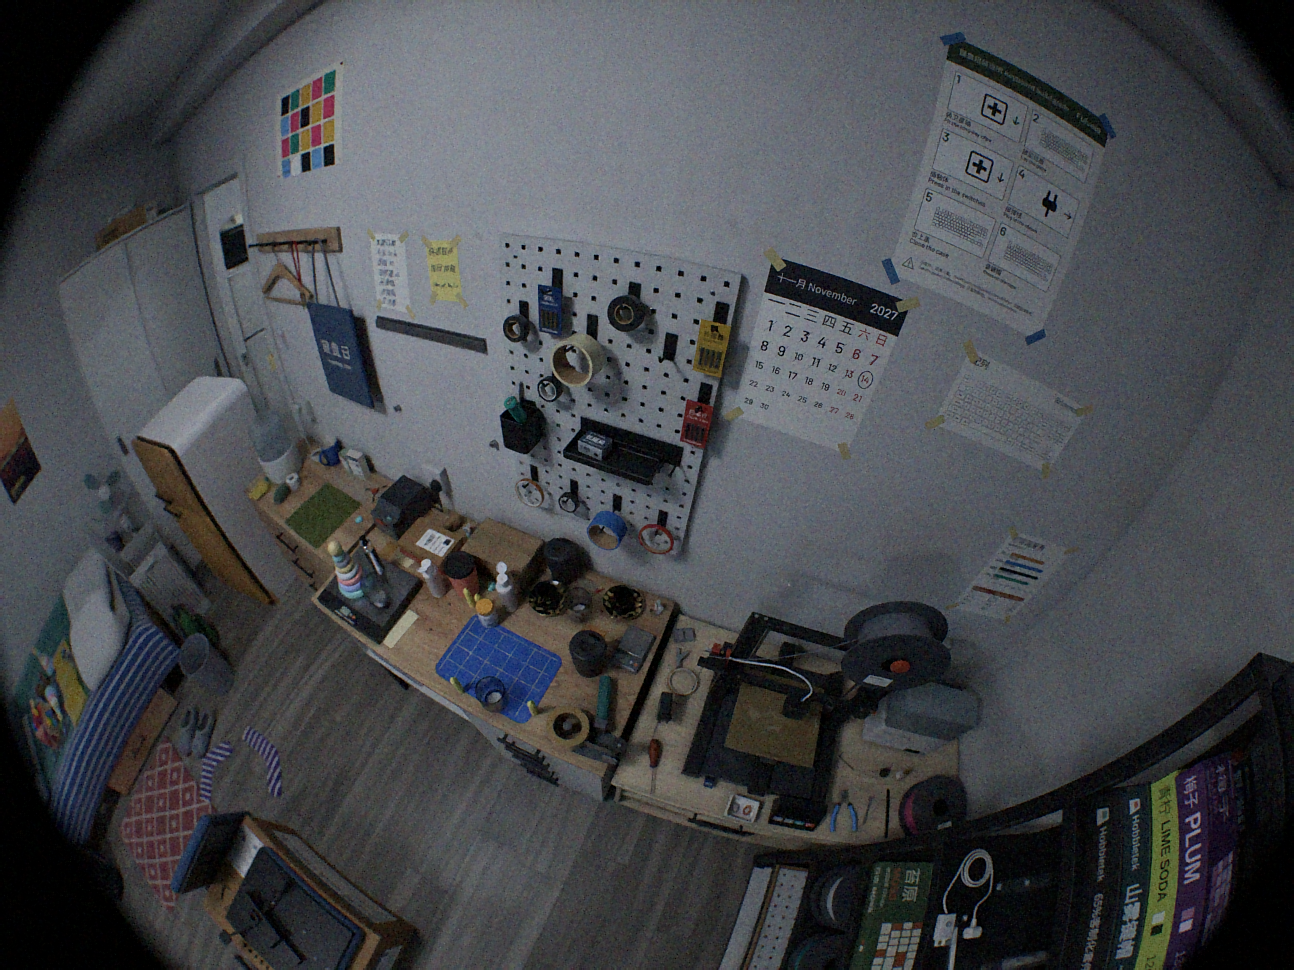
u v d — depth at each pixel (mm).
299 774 1078
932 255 555
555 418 977
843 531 935
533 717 937
